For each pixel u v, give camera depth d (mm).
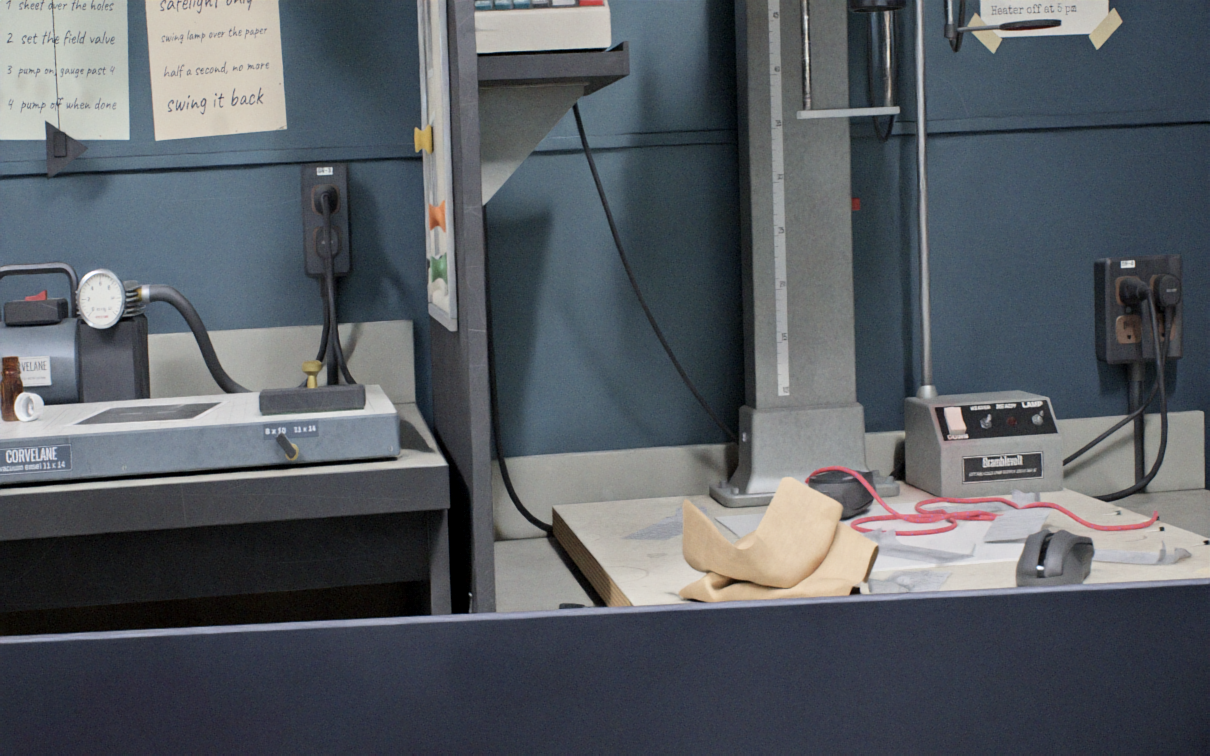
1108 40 2421
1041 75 2411
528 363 2337
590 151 2335
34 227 2246
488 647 884
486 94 1942
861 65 2377
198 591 1745
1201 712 884
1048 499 2166
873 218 2390
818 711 885
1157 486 2441
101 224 2257
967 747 886
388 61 2295
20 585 1723
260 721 887
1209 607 882
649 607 885
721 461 2359
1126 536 1912
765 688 885
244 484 1683
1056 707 885
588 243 2340
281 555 1754
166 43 2256
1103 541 1892
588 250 2341
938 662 884
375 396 1914
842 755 886
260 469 1736
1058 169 2421
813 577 1659
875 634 883
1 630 2253
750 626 883
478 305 1704
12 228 2243
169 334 2257
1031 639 883
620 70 1882
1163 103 2436
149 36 2253
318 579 1760
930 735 886
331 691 886
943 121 2389
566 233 2336
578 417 2350
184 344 2259
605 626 883
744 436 2268
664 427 2366
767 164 2229
